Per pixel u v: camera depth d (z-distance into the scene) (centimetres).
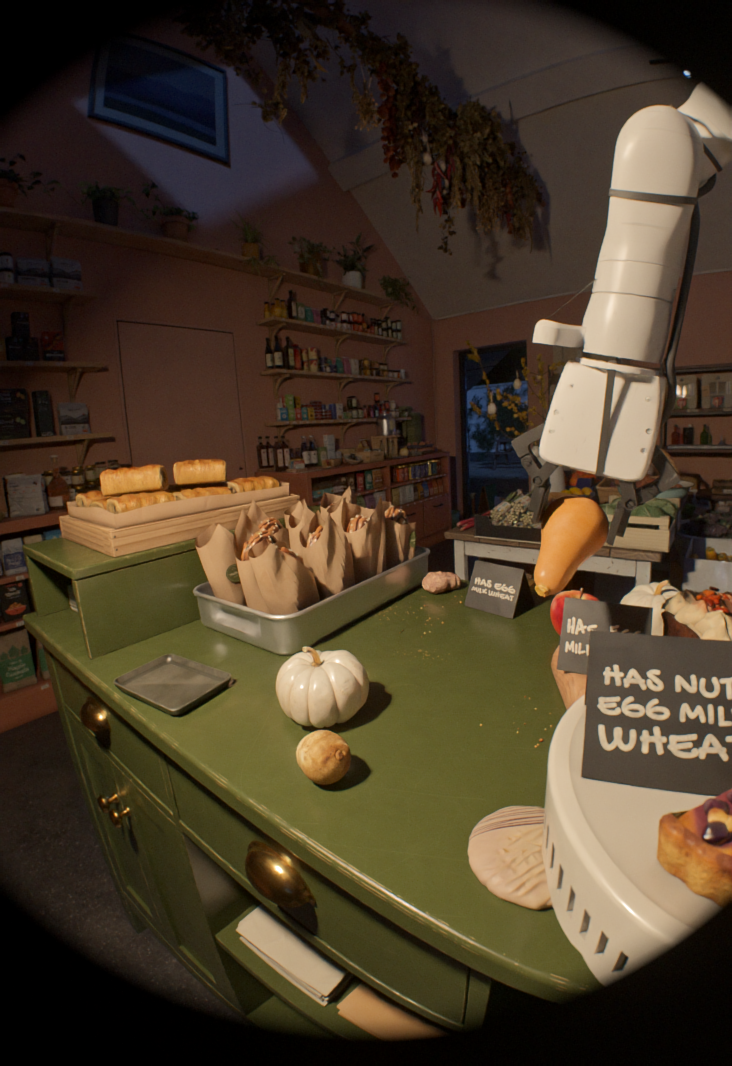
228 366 344.6
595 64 261.5
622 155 32.5
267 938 60.7
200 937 67.6
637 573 166.0
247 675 64.0
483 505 640.8
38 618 87.9
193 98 297.6
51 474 239.5
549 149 338.7
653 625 63.5
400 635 73.8
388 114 192.8
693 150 29.8
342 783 42.7
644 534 162.0
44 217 220.6
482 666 62.7
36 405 232.4
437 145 218.3
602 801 23.5
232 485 96.3
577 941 20.0
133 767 67.2
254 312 359.5
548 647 66.6
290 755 47.1
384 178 411.4
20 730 191.9
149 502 80.5
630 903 17.1
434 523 475.4
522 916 28.0
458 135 231.5
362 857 34.2
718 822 17.4
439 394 574.2
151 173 284.1
